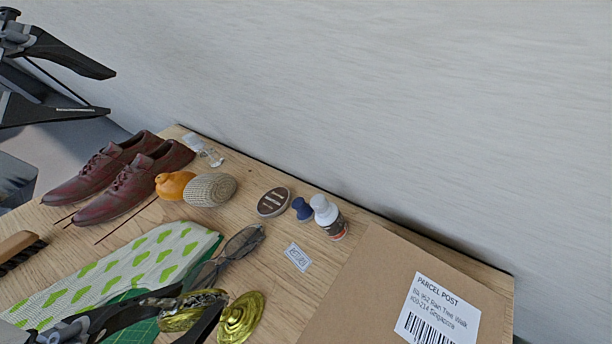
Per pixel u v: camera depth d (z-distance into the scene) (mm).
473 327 268
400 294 296
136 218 474
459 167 244
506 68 150
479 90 170
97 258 414
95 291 360
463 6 136
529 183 213
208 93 428
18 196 799
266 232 441
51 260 414
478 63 156
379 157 306
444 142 227
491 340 259
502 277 368
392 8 157
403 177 314
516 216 259
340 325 274
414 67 182
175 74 437
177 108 610
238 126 483
